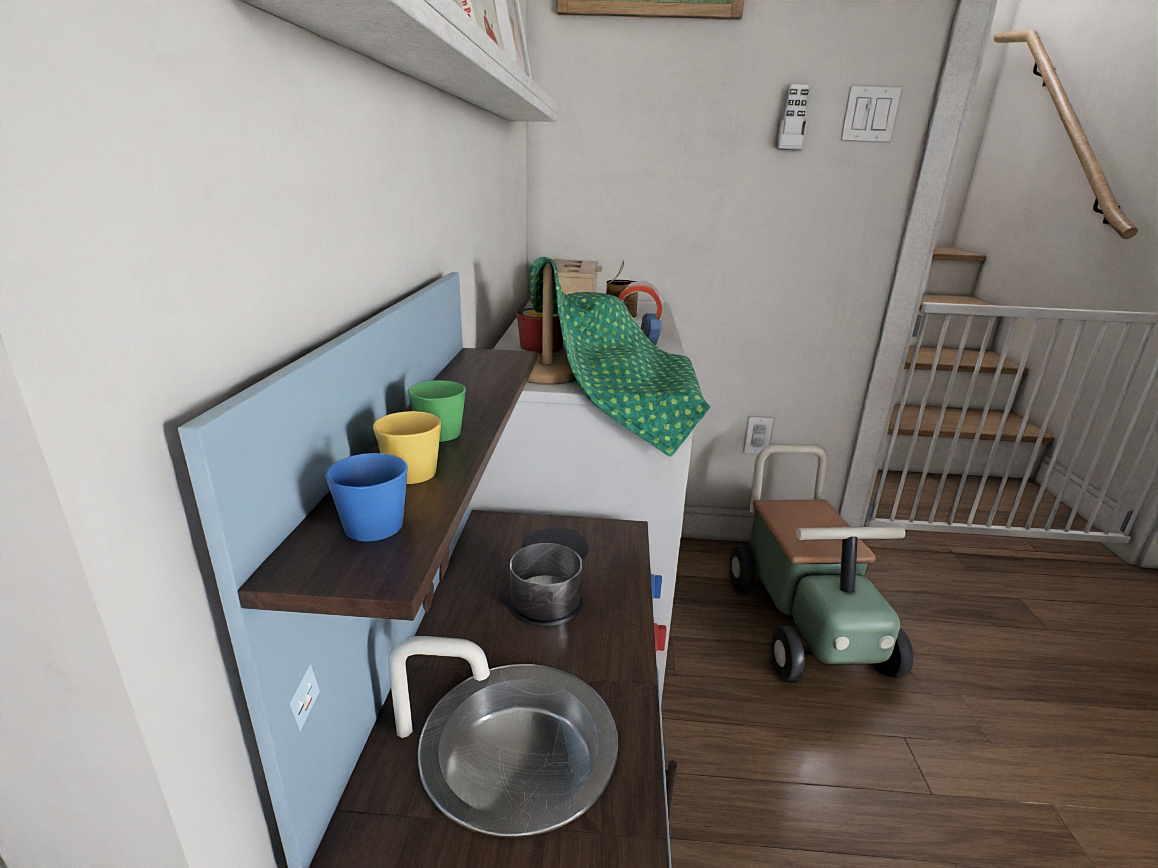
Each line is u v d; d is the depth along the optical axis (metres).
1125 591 1.751
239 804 0.434
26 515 0.282
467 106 0.936
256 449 0.381
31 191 0.256
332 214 0.522
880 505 2.168
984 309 1.628
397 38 0.480
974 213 2.928
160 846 0.376
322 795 0.503
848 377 1.705
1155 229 1.929
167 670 0.353
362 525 0.413
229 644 0.411
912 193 1.510
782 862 1.025
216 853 0.410
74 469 0.284
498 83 0.715
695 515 1.896
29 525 0.284
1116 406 1.715
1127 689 1.407
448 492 0.488
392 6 0.383
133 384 0.316
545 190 1.563
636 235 1.592
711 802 1.119
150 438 0.330
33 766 0.354
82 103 0.277
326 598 0.366
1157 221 1.923
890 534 1.352
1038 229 2.471
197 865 0.391
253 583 0.375
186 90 0.342
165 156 0.329
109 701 0.328
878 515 2.103
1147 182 1.968
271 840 0.480
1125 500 1.905
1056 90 2.299
